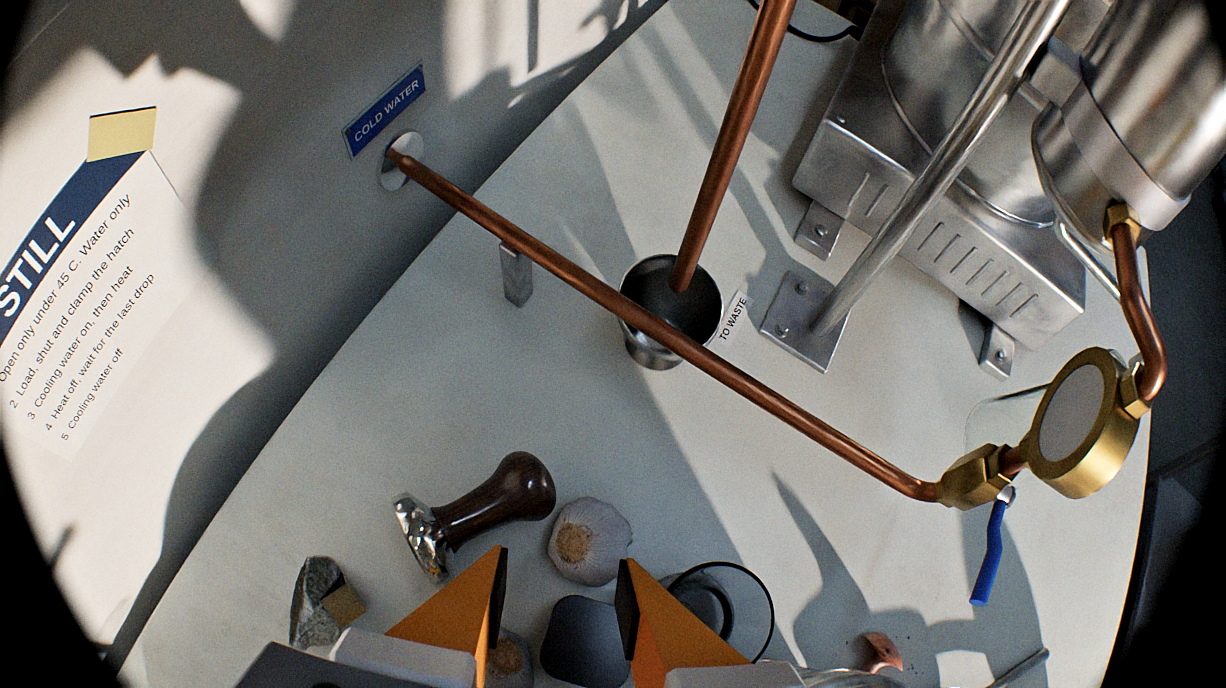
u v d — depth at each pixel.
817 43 0.606
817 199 0.462
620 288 0.363
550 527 0.333
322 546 0.304
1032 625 0.302
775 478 0.362
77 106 0.138
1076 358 0.192
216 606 0.265
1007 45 0.196
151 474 0.249
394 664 0.076
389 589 0.298
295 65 0.247
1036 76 0.189
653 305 0.398
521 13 0.412
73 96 0.134
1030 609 0.310
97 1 0.126
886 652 0.273
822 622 0.312
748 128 0.229
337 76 0.279
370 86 0.308
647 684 0.104
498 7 0.381
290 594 0.283
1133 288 0.146
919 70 0.388
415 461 0.343
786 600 0.320
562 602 0.277
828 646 0.303
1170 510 0.970
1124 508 0.352
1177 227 1.995
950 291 0.455
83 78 0.135
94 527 0.203
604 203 0.459
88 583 0.199
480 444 0.355
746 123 0.226
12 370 0.133
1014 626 0.304
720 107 0.529
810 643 0.305
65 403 0.171
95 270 0.174
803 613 0.315
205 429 0.291
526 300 0.407
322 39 0.254
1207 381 1.505
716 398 0.388
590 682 0.255
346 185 0.333
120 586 0.231
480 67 0.404
